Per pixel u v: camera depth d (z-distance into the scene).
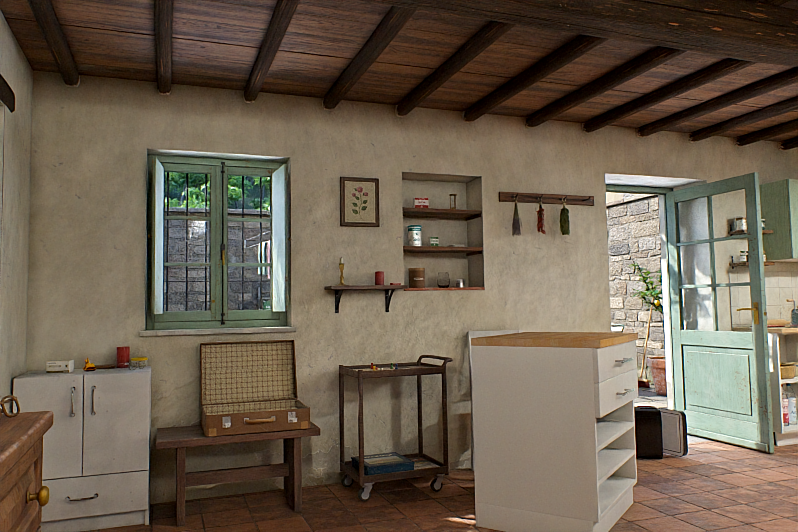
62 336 3.583
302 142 4.128
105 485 3.246
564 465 2.987
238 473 3.547
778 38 2.837
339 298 4.078
